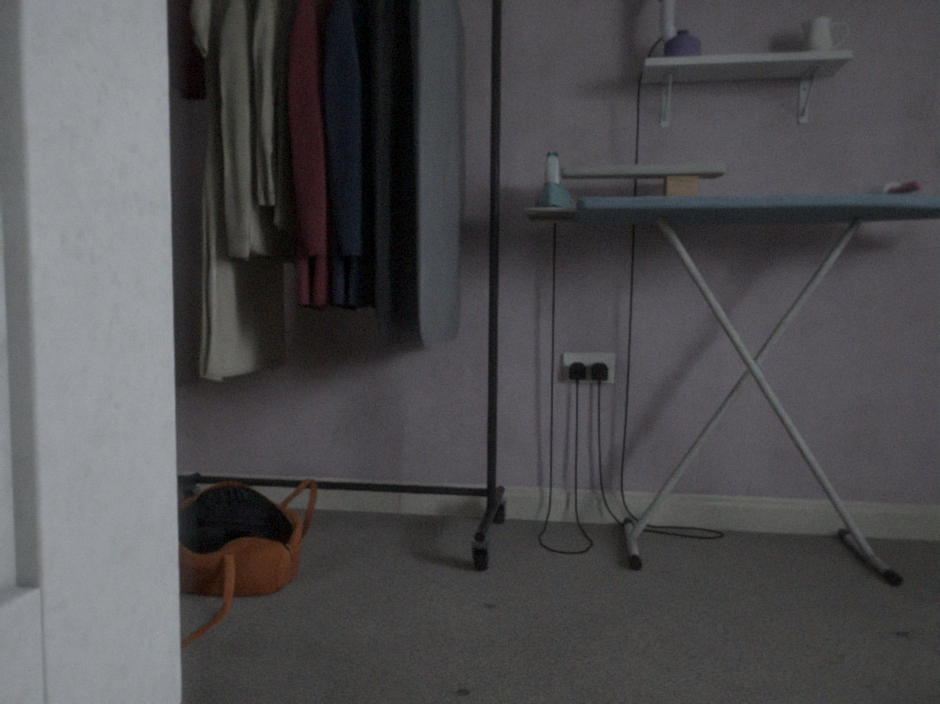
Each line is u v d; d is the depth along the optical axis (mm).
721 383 2132
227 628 1471
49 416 206
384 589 1678
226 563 1580
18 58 194
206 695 1220
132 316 243
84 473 221
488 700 1212
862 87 2021
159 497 261
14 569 205
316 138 1734
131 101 240
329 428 2318
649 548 1977
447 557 1894
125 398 240
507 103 2165
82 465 220
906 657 1372
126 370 240
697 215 1858
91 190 222
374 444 2300
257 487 2352
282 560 1649
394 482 2293
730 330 1868
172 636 271
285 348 2245
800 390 2102
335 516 2250
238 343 1957
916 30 1991
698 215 1858
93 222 223
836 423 2094
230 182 1784
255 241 1817
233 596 1626
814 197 1686
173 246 2351
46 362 204
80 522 220
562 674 1299
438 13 1736
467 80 2177
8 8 194
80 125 216
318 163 1739
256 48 1743
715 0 2060
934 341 2040
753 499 2135
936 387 2048
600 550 1957
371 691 1237
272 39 1748
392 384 2278
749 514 2133
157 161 255
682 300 2132
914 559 1907
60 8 207
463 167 1990
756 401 2122
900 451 2074
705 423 2147
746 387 2123
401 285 1854
